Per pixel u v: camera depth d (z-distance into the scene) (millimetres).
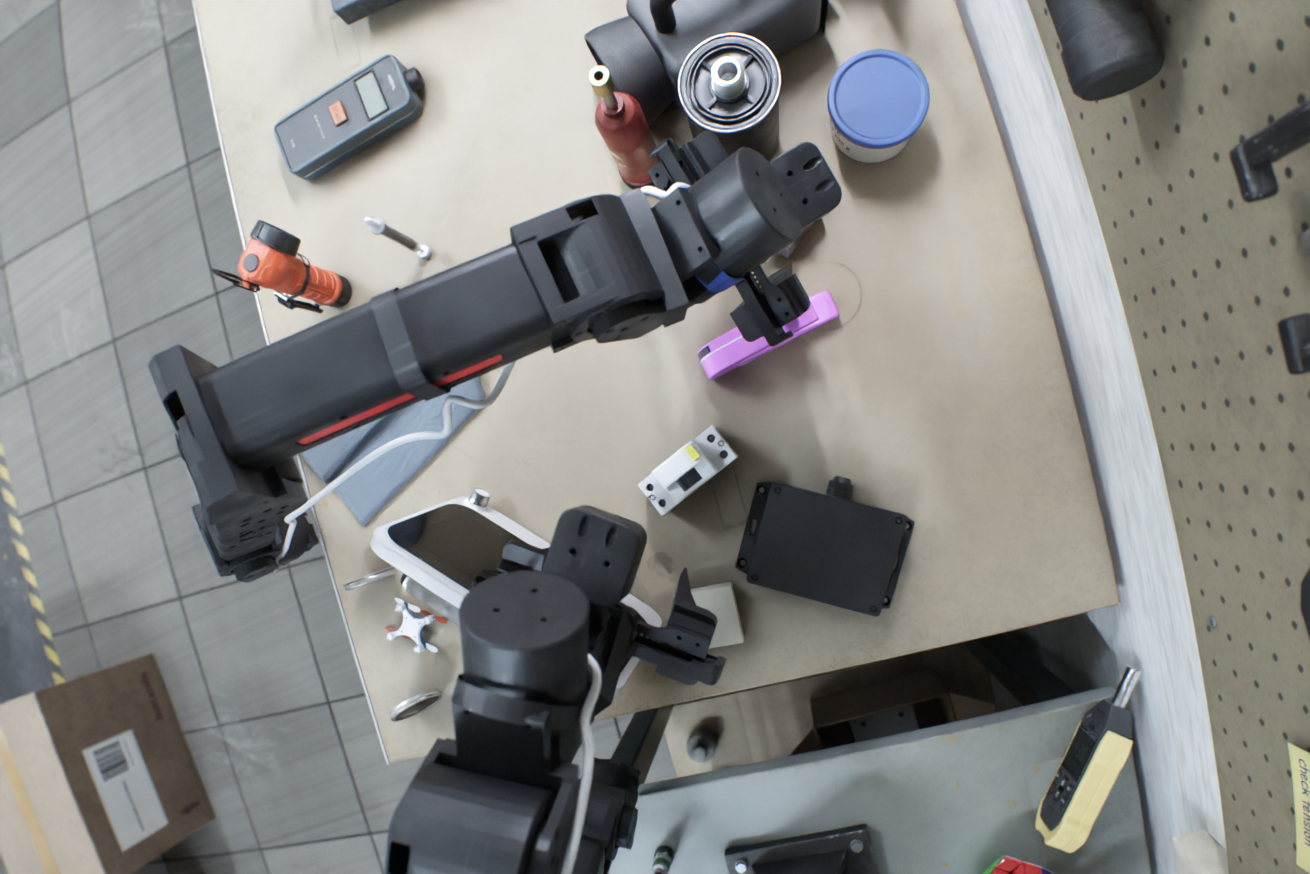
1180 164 372
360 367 389
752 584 710
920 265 657
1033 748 715
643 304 423
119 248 1754
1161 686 629
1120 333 551
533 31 698
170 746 1791
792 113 664
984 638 1049
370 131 711
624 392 715
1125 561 650
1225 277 363
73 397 1817
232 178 769
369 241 747
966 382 659
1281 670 396
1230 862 499
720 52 558
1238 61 296
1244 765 458
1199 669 551
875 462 680
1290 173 289
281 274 638
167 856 1898
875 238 662
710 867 785
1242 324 360
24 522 1886
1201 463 438
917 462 673
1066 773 687
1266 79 282
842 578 660
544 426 732
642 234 430
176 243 1722
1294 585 368
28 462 1865
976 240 646
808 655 707
